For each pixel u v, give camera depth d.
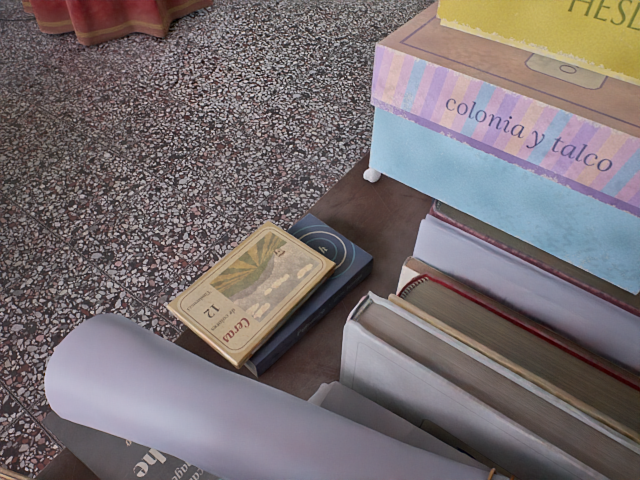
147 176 1.761
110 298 1.406
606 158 0.204
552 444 0.194
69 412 0.254
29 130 1.949
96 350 0.253
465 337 0.223
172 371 0.237
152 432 0.227
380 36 2.484
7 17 2.657
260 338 0.474
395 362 0.223
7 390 1.216
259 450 0.199
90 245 1.541
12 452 1.114
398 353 0.218
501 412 0.203
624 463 0.189
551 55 0.231
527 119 0.216
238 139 1.906
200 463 0.218
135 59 2.327
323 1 2.769
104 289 1.428
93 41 2.362
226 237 1.565
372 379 0.251
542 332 0.255
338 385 0.256
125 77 2.217
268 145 1.881
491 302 0.280
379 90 0.258
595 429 0.198
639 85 0.217
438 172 0.272
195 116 2.009
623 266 0.235
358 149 1.866
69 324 1.347
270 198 1.685
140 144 1.885
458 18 0.244
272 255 0.543
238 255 0.543
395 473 0.178
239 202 1.672
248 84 2.174
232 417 0.211
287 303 0.501
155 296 1.412
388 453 0.185
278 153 1.849
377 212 0.651
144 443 0.236
